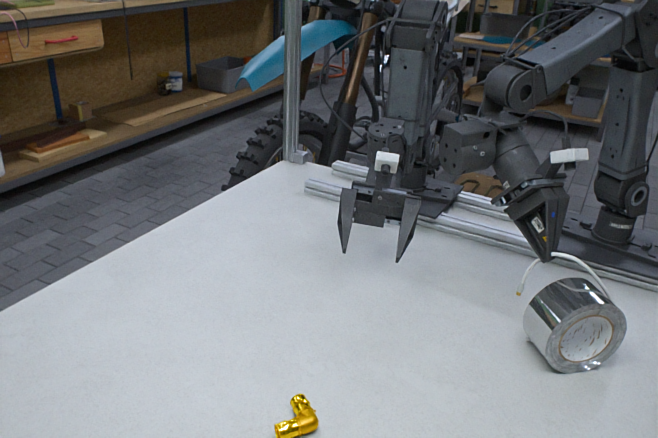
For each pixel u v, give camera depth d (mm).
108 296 934
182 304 924
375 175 995
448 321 917
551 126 4378
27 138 3092
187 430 698
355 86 1849
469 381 797
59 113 3526
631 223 1055
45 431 687
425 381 793
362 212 973
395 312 932
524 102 822
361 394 765
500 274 1050
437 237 1165
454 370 815
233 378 781
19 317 876
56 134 3038
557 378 810
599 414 753
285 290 973
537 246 842
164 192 3020
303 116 1782
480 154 826
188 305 923
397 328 895
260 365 806
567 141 788
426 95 1112
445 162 858
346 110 1837
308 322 898
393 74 1025
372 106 2156
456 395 772
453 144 830
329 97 4823
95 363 794
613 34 834
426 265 1066
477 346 865
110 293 942
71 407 722
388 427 717
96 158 3391
